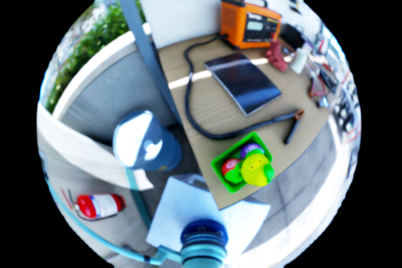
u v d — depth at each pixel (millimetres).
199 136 281
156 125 668
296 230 581
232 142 270
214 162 218
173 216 335
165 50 424
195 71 357
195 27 395
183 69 365
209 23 390
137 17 220
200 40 435
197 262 110
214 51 395
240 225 302
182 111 307
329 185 681
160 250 158
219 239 214
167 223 323
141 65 504
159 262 101
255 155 172
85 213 194
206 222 296
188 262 113
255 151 200
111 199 463
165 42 421
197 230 276
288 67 359
